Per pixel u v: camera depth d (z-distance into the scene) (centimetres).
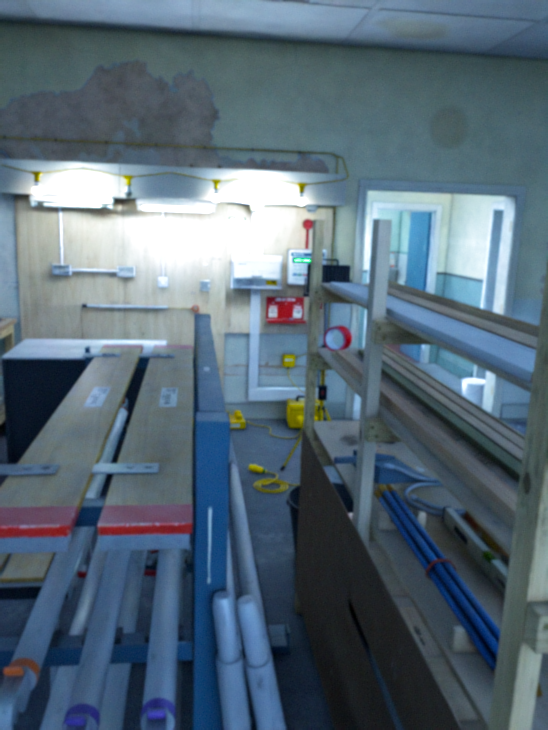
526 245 597.4
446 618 148.0
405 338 178.0
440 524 195.1
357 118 555.1
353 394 608.4
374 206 825.3
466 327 151.5
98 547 205.1
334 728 221.1
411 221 916.0
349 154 561.0
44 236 545.2
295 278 569.6
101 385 190.7
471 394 661.2
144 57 525.4
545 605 94.9
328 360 257.7
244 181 512.5
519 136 574.5
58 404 420.5
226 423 113.8
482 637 135.9
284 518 401.2
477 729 173.4
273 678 121.7
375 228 176.8
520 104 568.4
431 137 565.9
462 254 804.0
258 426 581.3
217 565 119.6
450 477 140.2
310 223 560.0
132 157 541.2
